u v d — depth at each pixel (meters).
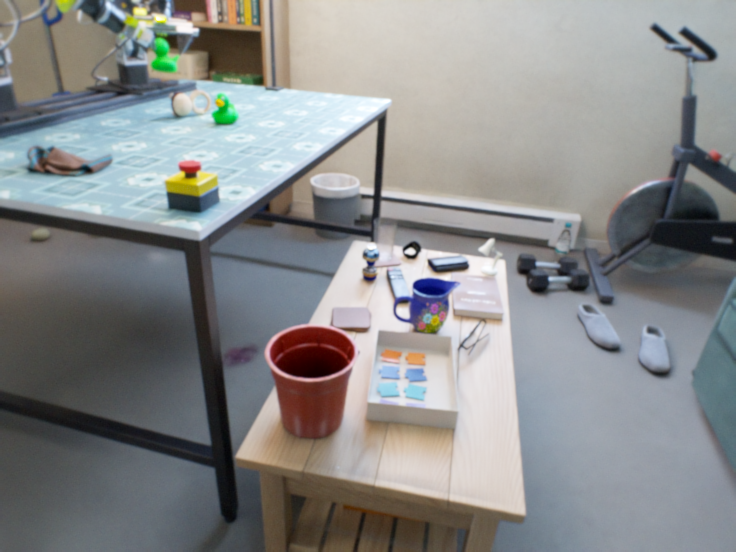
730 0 2.119
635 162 2.490
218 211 0.920
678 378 1.818
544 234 2.689
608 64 2.325
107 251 2.454
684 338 2.047
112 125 1.440
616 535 1.258
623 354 1.929
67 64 2.943
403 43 2.482
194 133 1.408
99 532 1.195
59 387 1.615
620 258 2.348
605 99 2.394
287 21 2.536
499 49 2.399
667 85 2.310
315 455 0.901
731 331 1.481
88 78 2.954
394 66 2.540
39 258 2.357
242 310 2.060
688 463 1.473
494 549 1.209
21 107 1.373
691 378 1.822
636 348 1.968
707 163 2.115
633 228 2.313
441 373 1.115
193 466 1.374
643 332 1.990
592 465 1.448
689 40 1.775
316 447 0.917
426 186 2.789
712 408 1.533
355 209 2.726
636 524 1.288
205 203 0.914
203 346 0.978
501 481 0.872
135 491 1.297
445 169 2.721
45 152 1.086
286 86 2.651
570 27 2.293
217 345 0.995
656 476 1.426
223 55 2.691
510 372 1.134
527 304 2.219
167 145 1.287
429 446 0.933
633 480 1.409
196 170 0.897
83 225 0.918
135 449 1.415
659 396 1.727
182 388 1.640
